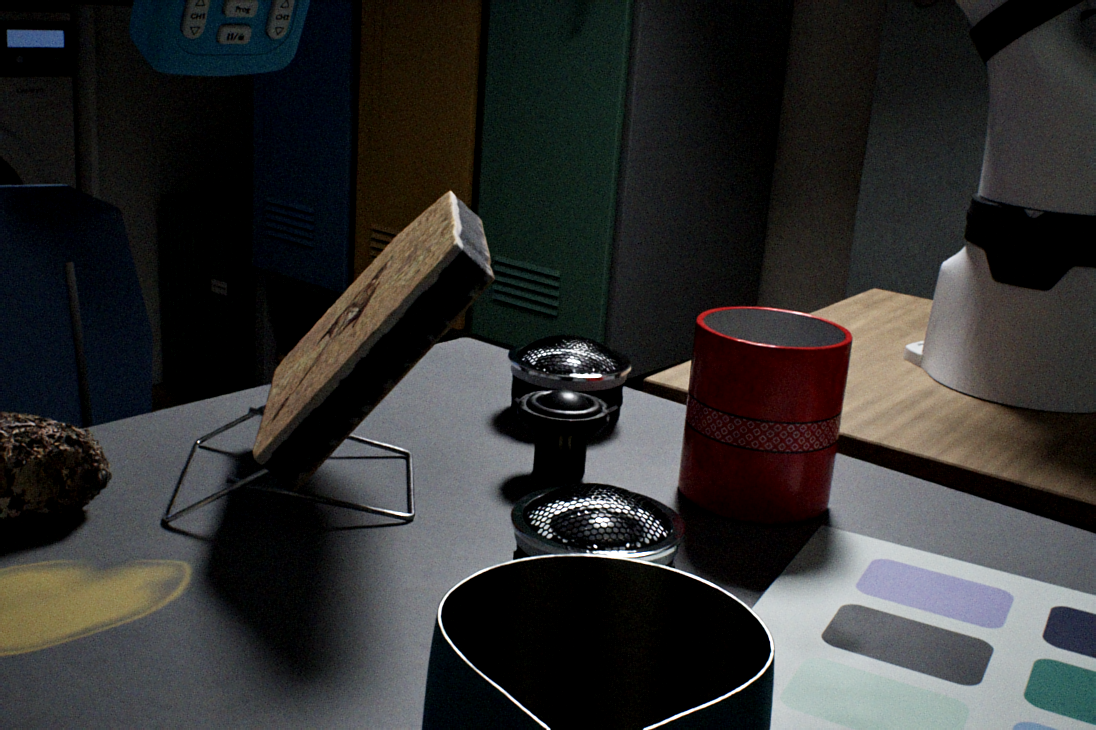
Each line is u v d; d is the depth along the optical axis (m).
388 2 2.183
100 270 0.997
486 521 0.629
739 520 0.650
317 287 2.465
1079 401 0.925
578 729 0.359
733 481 0.645
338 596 0.544
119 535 0.585
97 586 0.537
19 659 0.479
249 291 3.056
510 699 0.273
